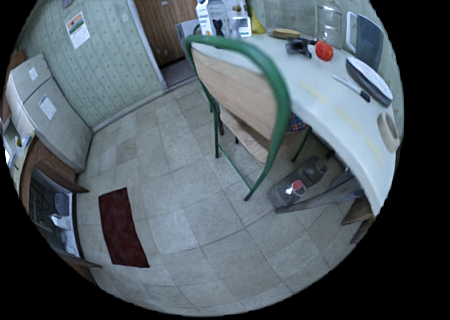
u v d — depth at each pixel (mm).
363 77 116
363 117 88
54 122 733
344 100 129
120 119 1633
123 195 792
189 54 390
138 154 1101
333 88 157
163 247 476
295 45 272
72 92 1092
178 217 644
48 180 432
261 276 201
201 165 905
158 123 1359
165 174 904
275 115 172
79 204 683
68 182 554
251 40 447
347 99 127
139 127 1390
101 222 575
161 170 936
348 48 271
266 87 160
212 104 566
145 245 479
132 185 865
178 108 1466
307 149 740
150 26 2047
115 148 1226
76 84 1080
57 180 492
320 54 233
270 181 687
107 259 277
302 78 199
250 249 395
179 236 540
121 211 681
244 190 697
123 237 503
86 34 820
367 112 86
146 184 860
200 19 443
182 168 918
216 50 409
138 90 1605
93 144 1381
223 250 431
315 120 136
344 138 92
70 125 1037
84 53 943
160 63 2651
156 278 250
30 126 341
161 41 2353
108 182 905
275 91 132
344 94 137
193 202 711
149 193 800
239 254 387
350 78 159
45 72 585
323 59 235
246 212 588
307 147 751
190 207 687
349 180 101
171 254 435
